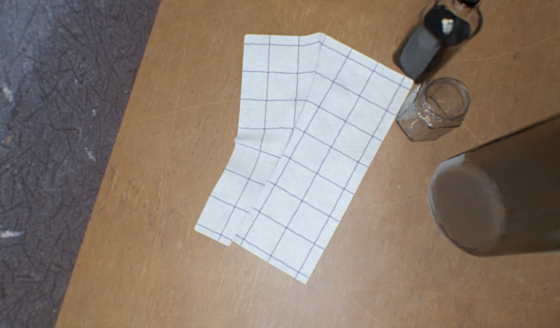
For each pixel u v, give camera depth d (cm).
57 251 49.5
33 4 35.8
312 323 52.6
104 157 55.2
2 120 35.6
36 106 39.4
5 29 33.5
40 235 45.3
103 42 48.1
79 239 54.0
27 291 45.4
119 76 53.8
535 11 58.7
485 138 55.9
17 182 39.5
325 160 55.8
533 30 58.2
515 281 52.7
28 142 39.6
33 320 48.0
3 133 36.1
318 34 57.6
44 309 49.8
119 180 56.3
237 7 60.0
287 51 58.5
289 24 59.3
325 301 53.0
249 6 60.0
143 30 57.2
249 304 53.2
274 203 55.1
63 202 48.1
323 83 57.6
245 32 59.3
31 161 40.7
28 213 42.3
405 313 52.5
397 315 52.5
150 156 56.7
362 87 57.4
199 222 54.7
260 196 55.3
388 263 53.5
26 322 46.7
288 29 59.2
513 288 52.6
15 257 41.9
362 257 53.7
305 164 55.8
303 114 57.0
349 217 54.6
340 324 52.5
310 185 55.3
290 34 59.1
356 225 54.4
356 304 52.8
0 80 34.3
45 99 40.5
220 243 54.5
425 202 54.7
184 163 56.4
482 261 53.3
